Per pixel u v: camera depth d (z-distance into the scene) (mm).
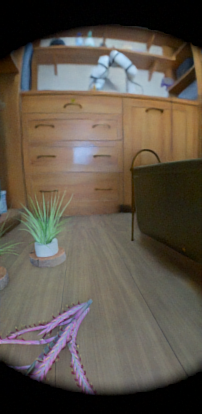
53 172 1124
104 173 1187
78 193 1187
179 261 533
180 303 346
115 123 1142
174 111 1200
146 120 1176
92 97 1073
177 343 249
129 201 1260
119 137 1158
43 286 419
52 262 518
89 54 1324
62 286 421
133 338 267
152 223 584
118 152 1176
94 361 226
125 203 1257
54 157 1100
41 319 309
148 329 284
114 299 371
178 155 1271
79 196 1193
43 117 1043
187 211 420
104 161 1178
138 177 620
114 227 935
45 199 1154
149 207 583
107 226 959
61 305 352
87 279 452
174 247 513
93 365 219
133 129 1172
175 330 277
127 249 640
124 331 283
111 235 804
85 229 912
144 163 1234
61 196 1170
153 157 1238
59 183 1151
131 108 1141
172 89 1581
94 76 1265
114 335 275
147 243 694
